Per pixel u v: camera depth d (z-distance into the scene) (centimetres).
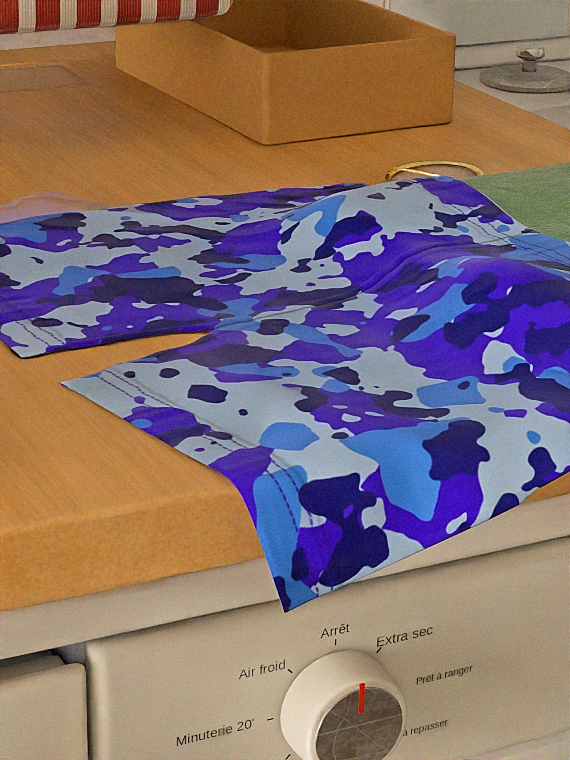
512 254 81.6
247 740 72.3
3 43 122.5
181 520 63.1
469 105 111.5
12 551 60.7
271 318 77.6
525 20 138.3
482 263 77.0
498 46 137.8
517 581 75.5
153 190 94.5
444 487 66.2
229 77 104.5
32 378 71.8
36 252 84.5
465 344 73.9
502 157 101.3
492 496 66.7
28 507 61.8
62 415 68.7
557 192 89.2
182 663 69.7
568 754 80.7
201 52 107.1
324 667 71.7
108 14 98.5
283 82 101.5
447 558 73.8
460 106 111.2
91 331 75.9
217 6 101.1
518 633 76.4
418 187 87.5
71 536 61.5
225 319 77.4
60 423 68.0
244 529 64.4
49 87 113.4
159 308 78.5
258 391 69.9
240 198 92.8
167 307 78.6
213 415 68.4
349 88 103.5
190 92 109.2
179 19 100.7
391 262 81.5
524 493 67.1
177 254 84.7
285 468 64.5
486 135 105.4
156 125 105.9
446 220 85.2
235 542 64.4
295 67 101.5
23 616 66.3
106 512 61.8
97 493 62.9
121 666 68.5
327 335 76.0
